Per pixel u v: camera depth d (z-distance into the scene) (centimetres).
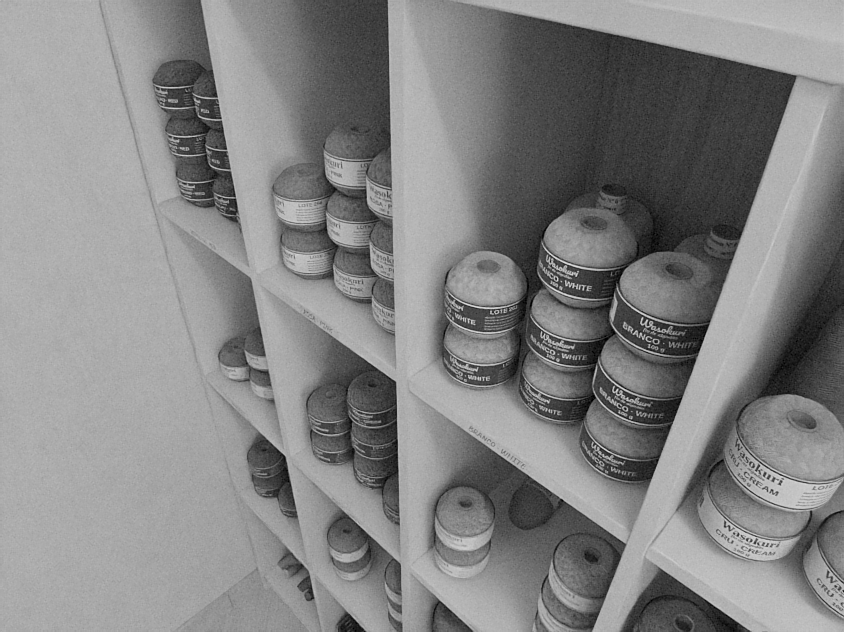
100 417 114.2
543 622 75.8
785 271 41.4
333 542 122.6
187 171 95.7
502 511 100.0
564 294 52.5
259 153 76.7
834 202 44.8
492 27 53.4
